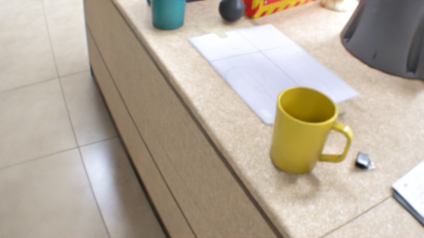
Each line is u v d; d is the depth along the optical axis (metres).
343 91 0.664
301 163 0.485
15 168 1.461
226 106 0.610
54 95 1.877
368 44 0.739
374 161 0.528
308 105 0.514
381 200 0.469
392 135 0.577
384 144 0.559
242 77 0.676
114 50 1.251
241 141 0.548
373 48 0.732
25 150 1.551
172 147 0.886
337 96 0.650
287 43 0.791
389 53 0.714
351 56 0.774
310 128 0.444
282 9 0.930
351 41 0.778
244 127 0.572
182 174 0.868
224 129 0.566
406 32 0.687
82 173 1.483
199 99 0.620
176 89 0.664
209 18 0.865
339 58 0.762
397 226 0.434
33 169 1.470
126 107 1.279
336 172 0.508
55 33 2.419
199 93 0.633
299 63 0.729
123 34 1.075
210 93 0.634
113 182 1.462
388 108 0.635
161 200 1.151
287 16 0.907
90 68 2.003
